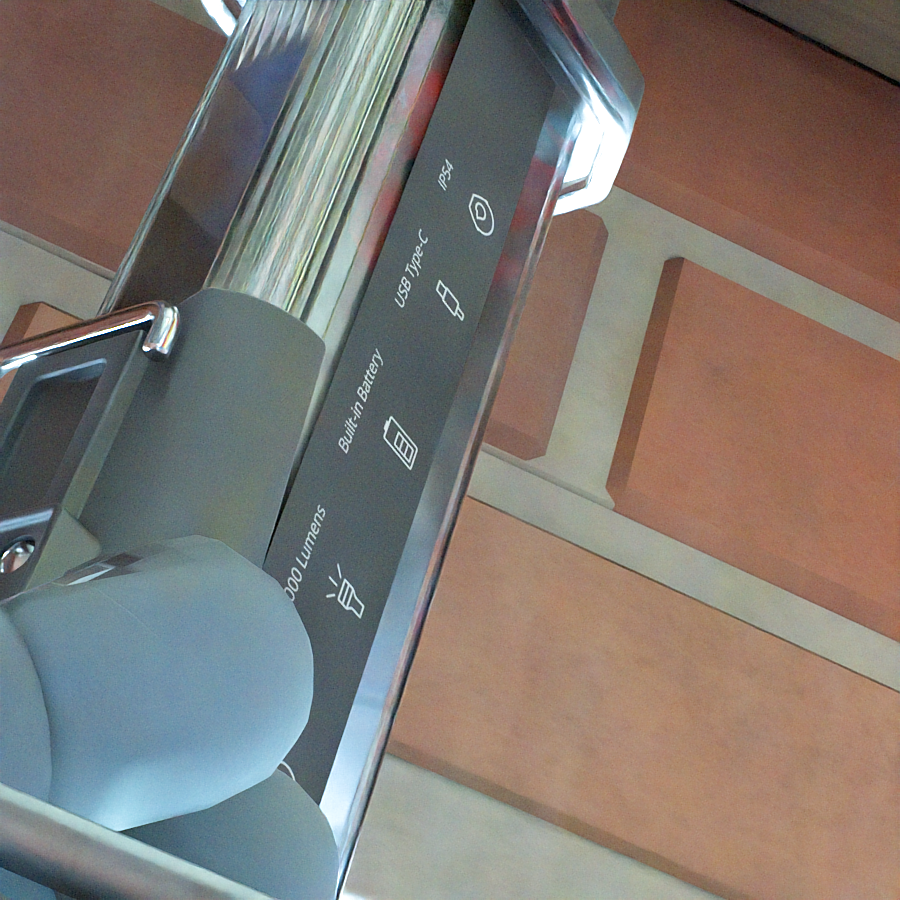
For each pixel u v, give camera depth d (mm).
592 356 479
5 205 441
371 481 270
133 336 252
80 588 125
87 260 443
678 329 488
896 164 544
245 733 127
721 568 461
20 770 119
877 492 484
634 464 463
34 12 468
